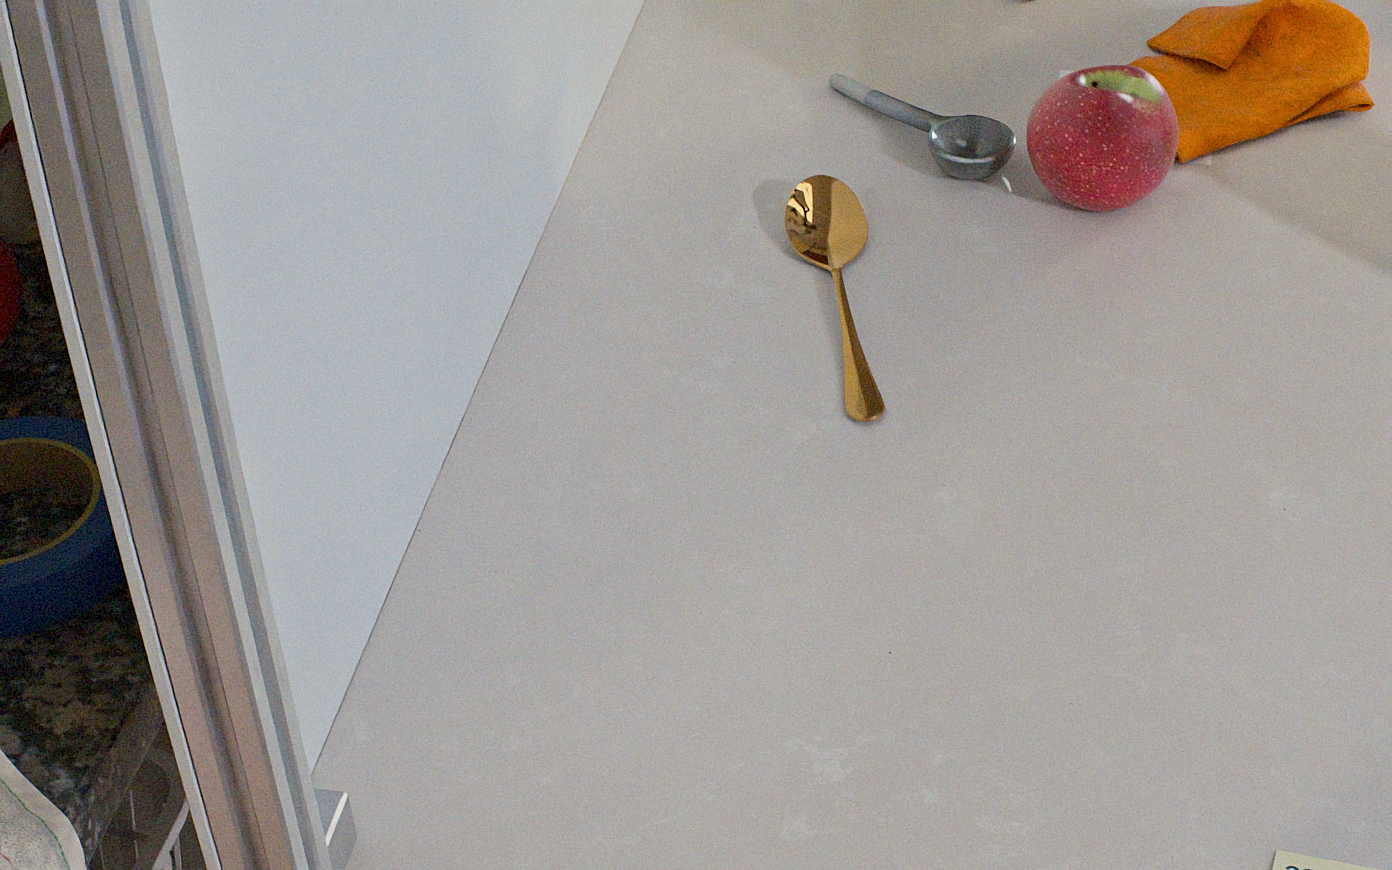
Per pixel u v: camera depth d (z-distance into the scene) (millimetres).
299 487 926
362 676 1007
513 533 1073
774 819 932
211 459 756
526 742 972
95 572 962
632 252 1238
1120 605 1013
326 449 954
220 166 822
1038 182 1267
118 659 944
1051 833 917
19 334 1122
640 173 1295
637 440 1119
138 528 769
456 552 1065
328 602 970
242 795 852
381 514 1029
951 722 967
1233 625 999
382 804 950
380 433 1019
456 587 1047
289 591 924
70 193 690
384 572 1039
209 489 756
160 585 783
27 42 660
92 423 745
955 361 1151
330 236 938
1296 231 1220
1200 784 931
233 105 828
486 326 1166
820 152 1301
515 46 1174
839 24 1410
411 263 1042
